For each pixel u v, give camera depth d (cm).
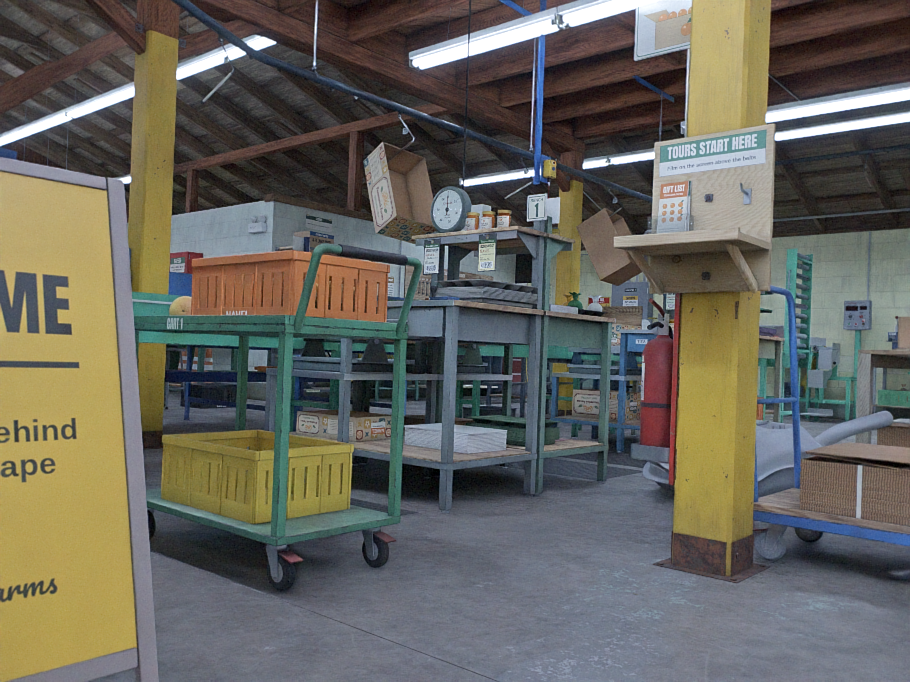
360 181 1072.9
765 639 187.5
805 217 1021.8
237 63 1053.4
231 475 226.9
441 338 404.5
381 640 177.1
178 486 245.1
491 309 341.5
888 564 265.1
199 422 662.0
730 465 241.3
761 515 261.6
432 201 404.4
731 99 244.6
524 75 723.1
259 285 221.2
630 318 837.7
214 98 1128.4
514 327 359.7
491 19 589.5
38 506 116.2
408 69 648.3
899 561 270.0
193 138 1292.4
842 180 966.9
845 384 1022.7
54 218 126.7
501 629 187.2
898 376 983.6
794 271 727.2
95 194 132.7
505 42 502.5
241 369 289.7
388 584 220.0
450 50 523.9
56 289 124.6
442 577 228.8
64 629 115.5
